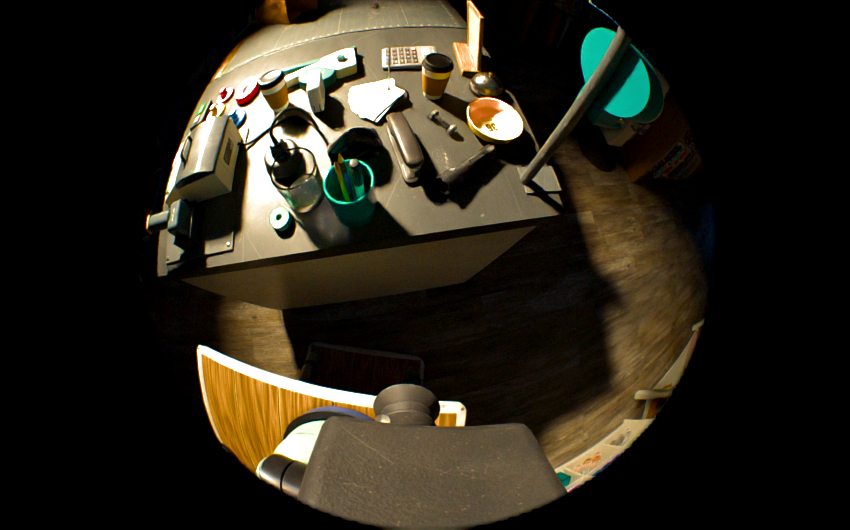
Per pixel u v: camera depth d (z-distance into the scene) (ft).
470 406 3.971
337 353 3.622
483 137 1.729
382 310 4.337
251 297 2.660
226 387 1.012
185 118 5.217
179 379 3.088
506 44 7.103
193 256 1.351
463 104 1.926
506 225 1.724
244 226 1.478
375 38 2.153
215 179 1.325
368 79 1.932
